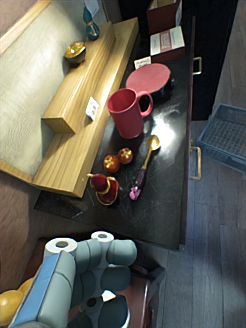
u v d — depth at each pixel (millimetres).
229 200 1025
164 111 441
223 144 1214
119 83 565
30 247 428
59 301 78
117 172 393
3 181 355
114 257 146
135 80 489
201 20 818
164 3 638
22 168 386
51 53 450
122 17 892
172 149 375
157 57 544
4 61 337
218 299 822
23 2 376
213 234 964
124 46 609
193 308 835
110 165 373
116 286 153
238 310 779
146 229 307
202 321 801
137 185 338
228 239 929
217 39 869
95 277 153
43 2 411
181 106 430
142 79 480
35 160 420
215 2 750
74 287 136
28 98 392
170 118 422
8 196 366
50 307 72
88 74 487
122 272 158
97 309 147
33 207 430
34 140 414
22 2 374
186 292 875
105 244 147
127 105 435
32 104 403
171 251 991
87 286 143
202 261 918
